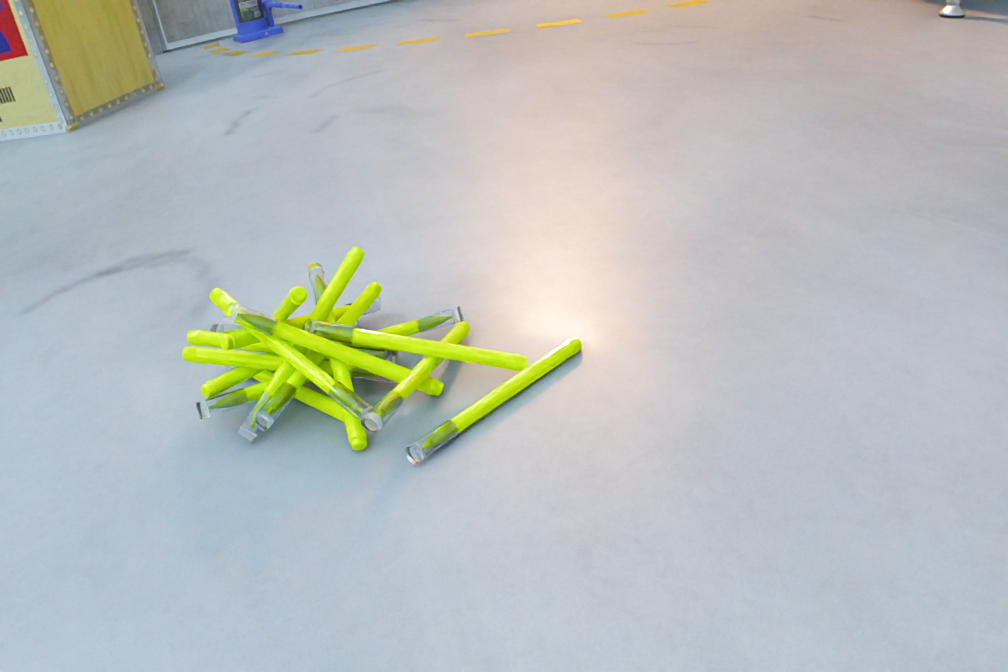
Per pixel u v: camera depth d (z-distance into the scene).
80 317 0.655
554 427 0.435
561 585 0.338
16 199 1.049
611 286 0.565
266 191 0.873
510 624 0.324
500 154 0.863
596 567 0.344
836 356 0.453
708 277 0.557
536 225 0.678
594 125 0.912
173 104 1.454
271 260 0.697
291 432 0.465
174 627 0.343
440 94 1.156
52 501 0.435
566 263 0.607
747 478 0.378
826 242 0.580
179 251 0.753
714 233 0.618
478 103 1.075
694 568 0.335
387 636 0.326
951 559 0.313
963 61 0.999
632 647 0.305
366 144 0.976
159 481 0.440
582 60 1.234
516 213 0.708
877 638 0.287
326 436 0.457
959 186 0.639
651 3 1.679
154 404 0.514
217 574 0.370
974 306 0.476
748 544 0.341
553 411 0.448
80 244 0.825
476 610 0.333
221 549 0.385
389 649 0.320
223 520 0.404
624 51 1.257
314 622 0.338
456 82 1.212
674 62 1.148
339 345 0.459
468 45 1.489
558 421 0.439
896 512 0.342
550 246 0.637
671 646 0.302
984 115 0.794
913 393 0.412
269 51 1.846
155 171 1.036
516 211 0.712
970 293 0.490
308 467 0.434
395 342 0.465
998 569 0.303
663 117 0.907
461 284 0.601
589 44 1.343
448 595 0.342
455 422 0.436
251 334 0.467
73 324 0.645
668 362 0.473
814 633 0.295
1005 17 1.236
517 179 0.785
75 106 1.417
